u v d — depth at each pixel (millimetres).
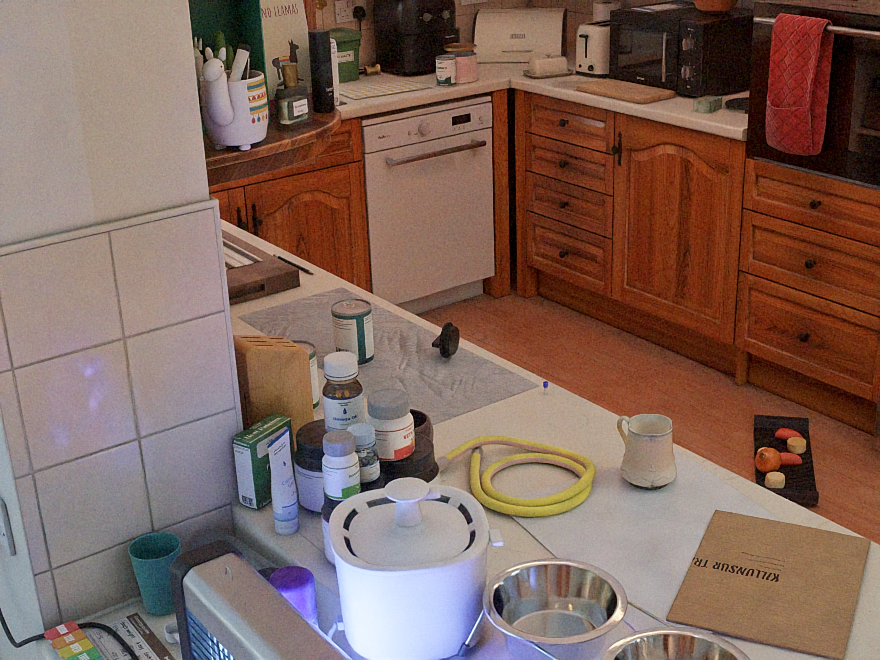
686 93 4266
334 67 1920
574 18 5223
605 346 4557
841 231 3655
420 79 4749
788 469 3613
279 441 1702
